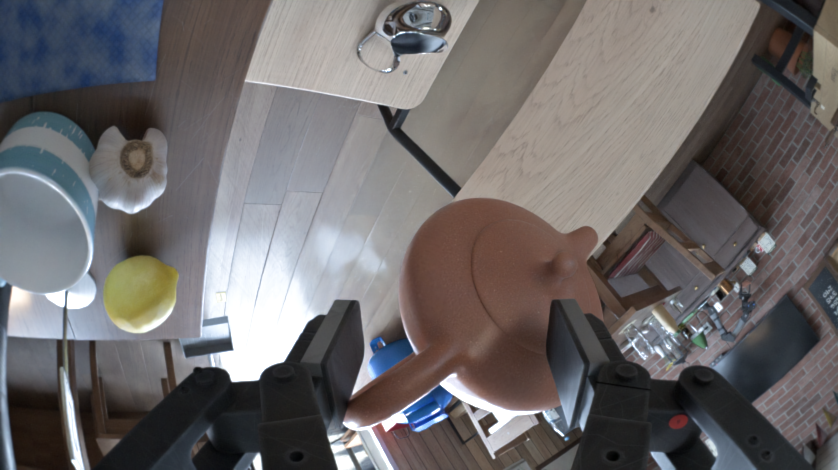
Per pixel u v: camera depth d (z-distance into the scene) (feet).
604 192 1.608
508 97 4.691
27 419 3.254
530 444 10.836
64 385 0.516
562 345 0.351
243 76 0.738
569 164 1.696
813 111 6.212
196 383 0.243
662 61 1.358
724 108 8.351
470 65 4.088
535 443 10.940
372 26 1.757
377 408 0.326
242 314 5.034
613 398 0.238
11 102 0.403
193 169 0.816
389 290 6.400
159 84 0.636
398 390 0.334
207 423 0.218
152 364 4.717
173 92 0.668
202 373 0.249
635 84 1.458
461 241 0.464
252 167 3.643
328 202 4.483
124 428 3.207
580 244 0.582
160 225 0.856
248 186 3.765
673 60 1.325
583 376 0.289
